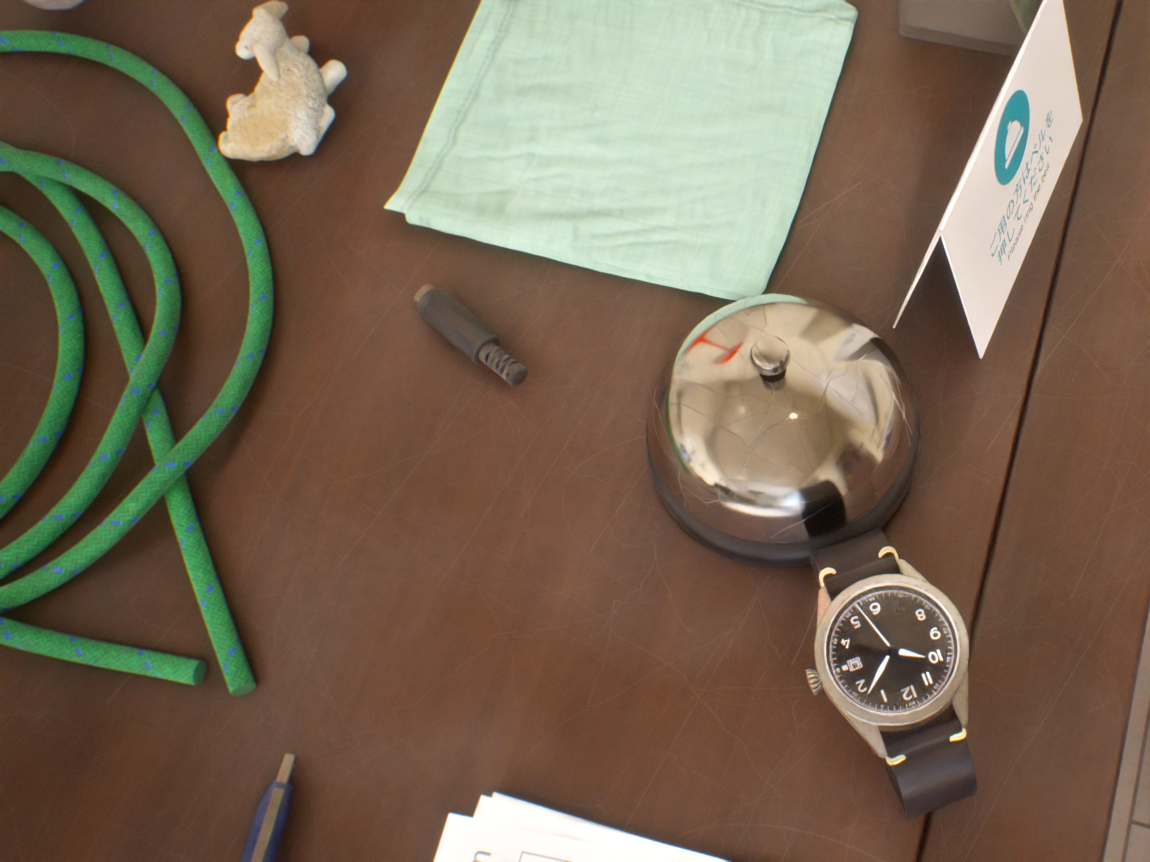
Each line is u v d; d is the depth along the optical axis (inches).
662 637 17.63
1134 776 51.75
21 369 19.36
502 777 16.95
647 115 20.70
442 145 20.55
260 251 19.75
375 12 21.81
